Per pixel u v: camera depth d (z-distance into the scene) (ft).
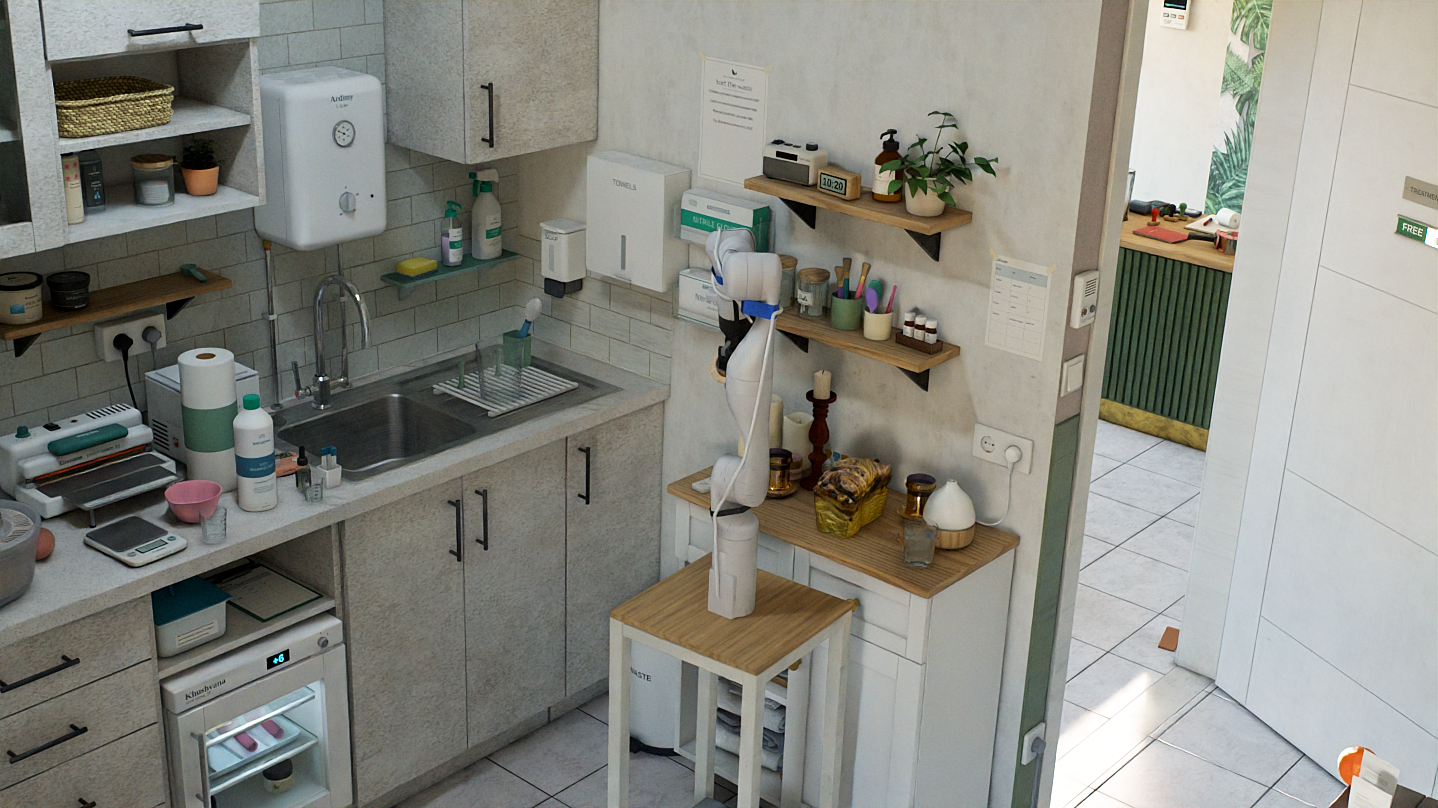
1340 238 13.777
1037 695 12.949
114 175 12.119
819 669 12.497
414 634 13.020
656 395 14.411
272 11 12.792
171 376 12.443
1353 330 13.752
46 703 10.666
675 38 13.517
